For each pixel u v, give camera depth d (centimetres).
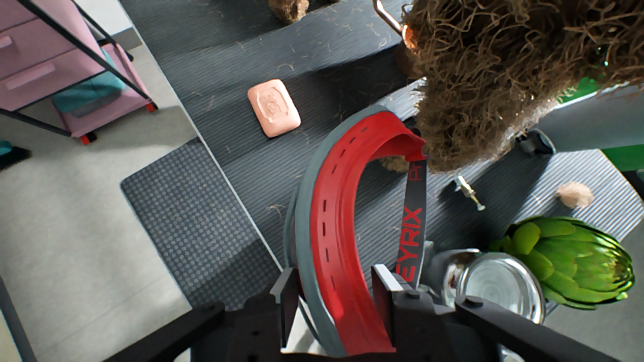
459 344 6.9
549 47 12.5
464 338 6.8
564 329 115.1
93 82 102.9
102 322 99.8
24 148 108.7
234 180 34.1
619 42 9.3
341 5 42.4
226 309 103.9
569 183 38.6
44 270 102.1
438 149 23.3
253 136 35.8
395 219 34.9
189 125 121.2
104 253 105.4
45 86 82.0
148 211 109.9
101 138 116.1
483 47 13.8
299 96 37.9
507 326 6.0
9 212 105.7
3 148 100.5
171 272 105.2
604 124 26.2
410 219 17.4
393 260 33.6
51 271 102.2
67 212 107.7
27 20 65.0
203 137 35.1
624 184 39.4
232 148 35.1
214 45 38.5
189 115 35.7
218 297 104.7
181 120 121.4
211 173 116.0
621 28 9.9
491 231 35.7
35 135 113.8
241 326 5.8
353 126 13.7
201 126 35.5
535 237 25.3
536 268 24.7
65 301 100.3
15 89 77.5
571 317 116.6
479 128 18.6
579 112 29.0
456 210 36.0
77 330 98.4
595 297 22.2
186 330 6.6
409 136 16.4
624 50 9.3
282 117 33.9
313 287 9.8
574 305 23.8
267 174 34.7
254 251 110.0
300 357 5.5
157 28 38.3
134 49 127.7
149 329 100.6
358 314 10.0
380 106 15.2
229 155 34.9
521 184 37.8
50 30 69.7
